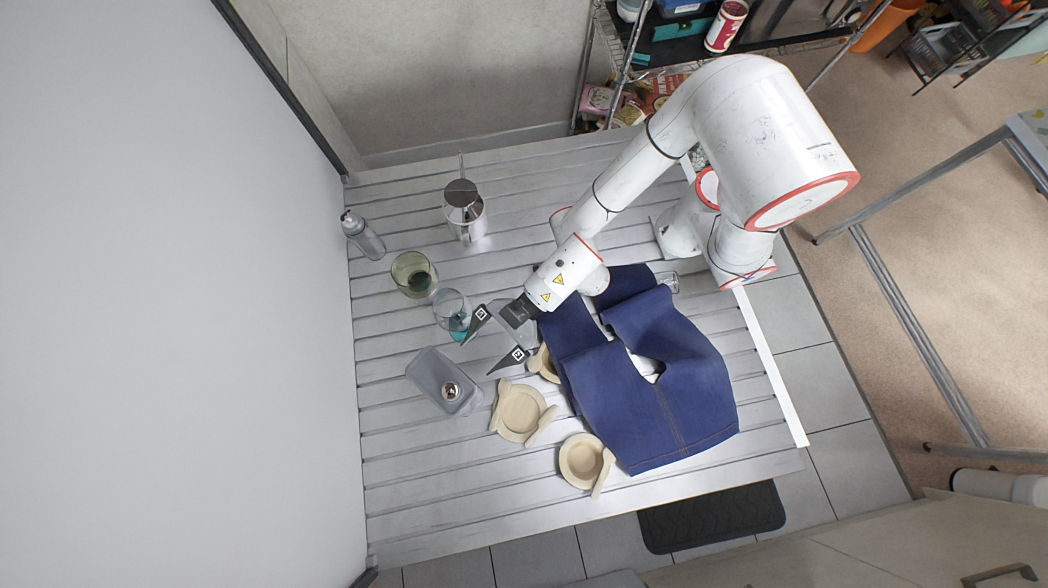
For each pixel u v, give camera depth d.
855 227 1.622
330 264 0.888
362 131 1.708
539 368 0.880
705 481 0.837
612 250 1.029
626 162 0.614
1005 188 1.941
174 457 0.399
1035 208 1.904
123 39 0.437
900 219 1.883
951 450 1.453
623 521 1.459
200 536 0.411
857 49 2.209
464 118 1.767
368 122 1.668
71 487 0.305
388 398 0.892
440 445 0.870
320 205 0.897
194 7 0.576
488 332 0.943
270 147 0.719
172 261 0.444
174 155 0.479
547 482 0.836
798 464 0.849
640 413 0.862
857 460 1.530
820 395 1.611
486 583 1.394
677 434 0.863
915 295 1.755
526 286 0.699
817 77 1.476
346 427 0.807
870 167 1.981
